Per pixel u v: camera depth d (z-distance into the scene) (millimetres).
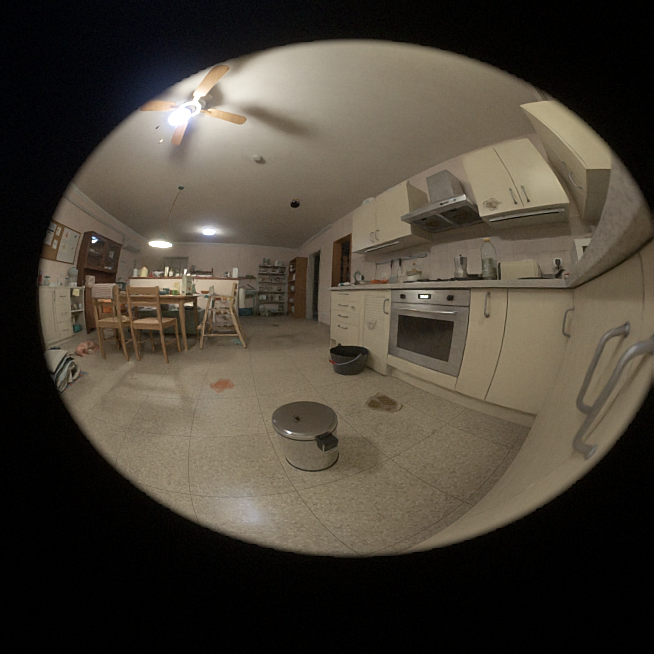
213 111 330
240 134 837
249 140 967
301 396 1015
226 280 2670
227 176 1524
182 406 593
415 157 1366
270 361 1595
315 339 2605
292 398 977
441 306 983
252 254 5082
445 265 1549
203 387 879
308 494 249
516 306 626
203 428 488
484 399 727
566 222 591
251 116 624
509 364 619
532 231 847
